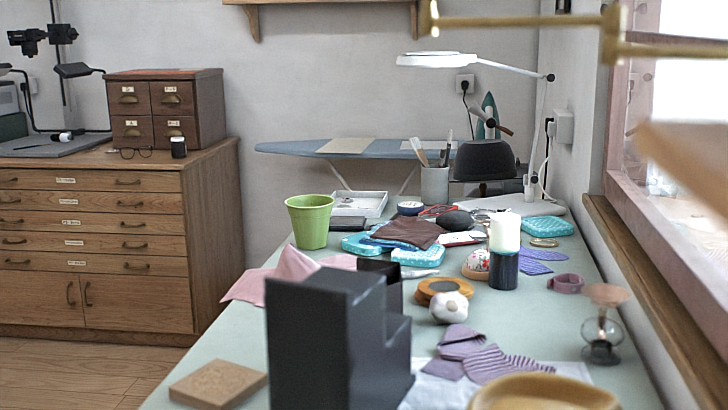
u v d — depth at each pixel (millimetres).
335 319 751
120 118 3099
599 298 1019
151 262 2954
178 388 966
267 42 3331
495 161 2081
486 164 2081
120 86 3059
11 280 3092
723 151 290
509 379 788
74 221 2961
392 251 1510
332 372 770
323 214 1565
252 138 3469
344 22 3248
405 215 1853
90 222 2952
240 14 3317
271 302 782
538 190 2973
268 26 3310
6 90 3479
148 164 2818
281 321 783
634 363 1047
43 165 2895
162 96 3040
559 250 1560
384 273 1183
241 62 3377
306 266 1291
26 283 3083
